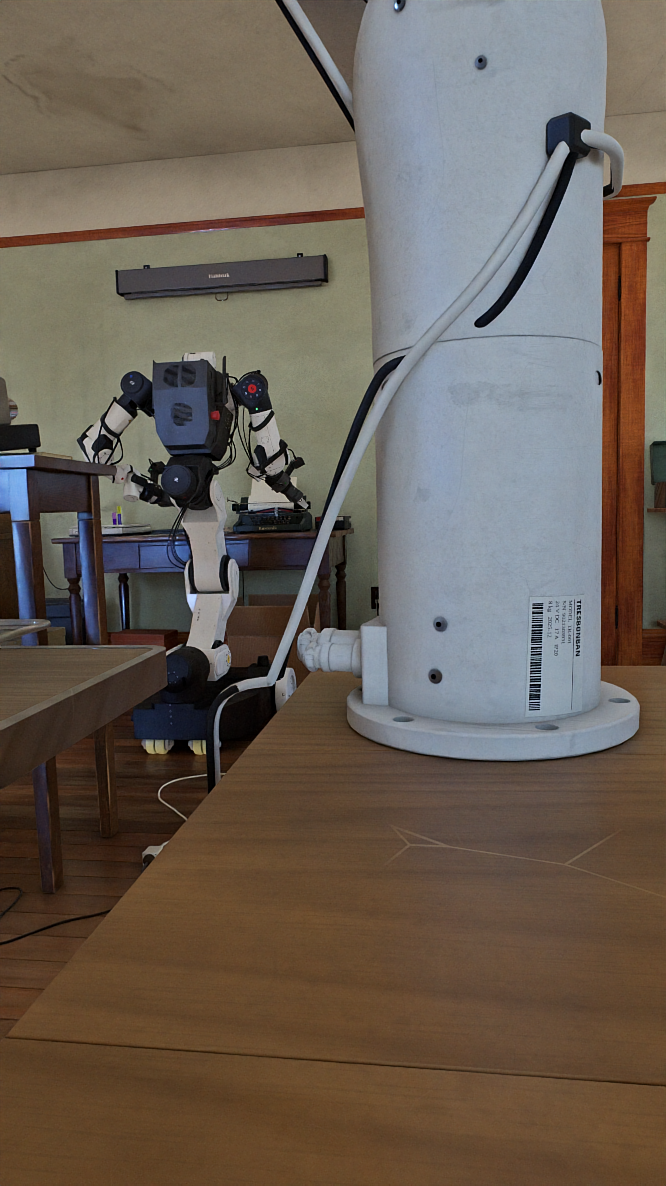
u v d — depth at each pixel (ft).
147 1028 0.460
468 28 0.873
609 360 12.127
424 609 0.997
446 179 0.918
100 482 13.492
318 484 12.965
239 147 12.446
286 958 0.529
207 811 0.798
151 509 13.414
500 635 0.961
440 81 0.896
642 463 12.153
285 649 1.191
